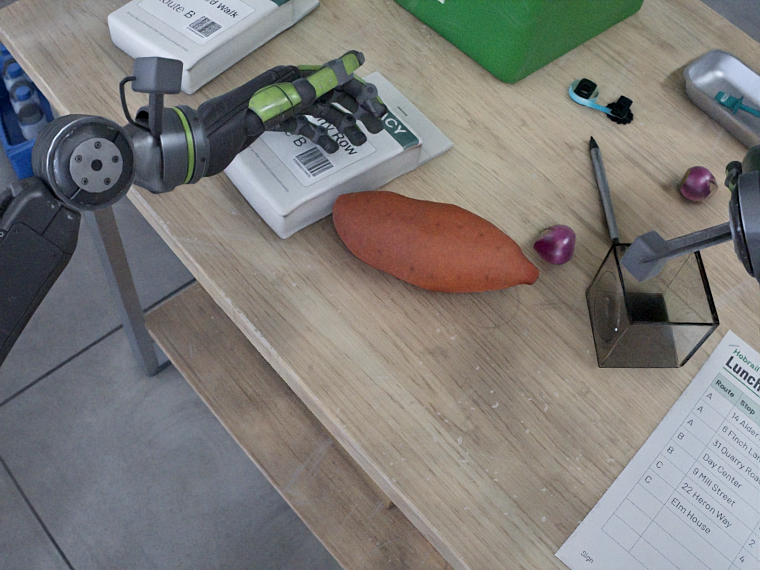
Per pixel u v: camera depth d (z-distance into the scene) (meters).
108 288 1.666
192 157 0.561
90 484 1.438
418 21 0.876
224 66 0.796
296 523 1.442
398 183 0.745
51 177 0.506
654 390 0.653
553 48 0.831
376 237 0.643
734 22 2.418
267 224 0.706
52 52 0.803
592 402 0.642
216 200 0.715
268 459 1.296
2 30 0.818
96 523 1.400
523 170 0.769
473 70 0.840
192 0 0.799
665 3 0.953
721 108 0.810
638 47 0.895
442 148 0.762
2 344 0.513
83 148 0.506
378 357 0.646
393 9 0.884
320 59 0.827
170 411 1.534
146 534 1.400
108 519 1.407
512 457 0.610
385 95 0.793
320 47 0.837
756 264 0.419
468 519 0.581
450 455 0.607
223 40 0.770
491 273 0.633
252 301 0.663
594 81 0.852
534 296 0.692
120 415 1.518
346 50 0.838
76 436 1.485
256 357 1.392
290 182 0.679
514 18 0.758
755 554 0.580
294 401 1.355
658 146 0.808
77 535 1.383
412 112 0.783
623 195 0.766
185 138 0.556
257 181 0.678
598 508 0.592
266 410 1.341
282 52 0.828
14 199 0.502
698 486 0.608
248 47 0.807
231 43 0.781
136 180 0.544
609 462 0.615
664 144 0.811
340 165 0.694
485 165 0.768
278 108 0.586
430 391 0.634
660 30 0.920
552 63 0.861
